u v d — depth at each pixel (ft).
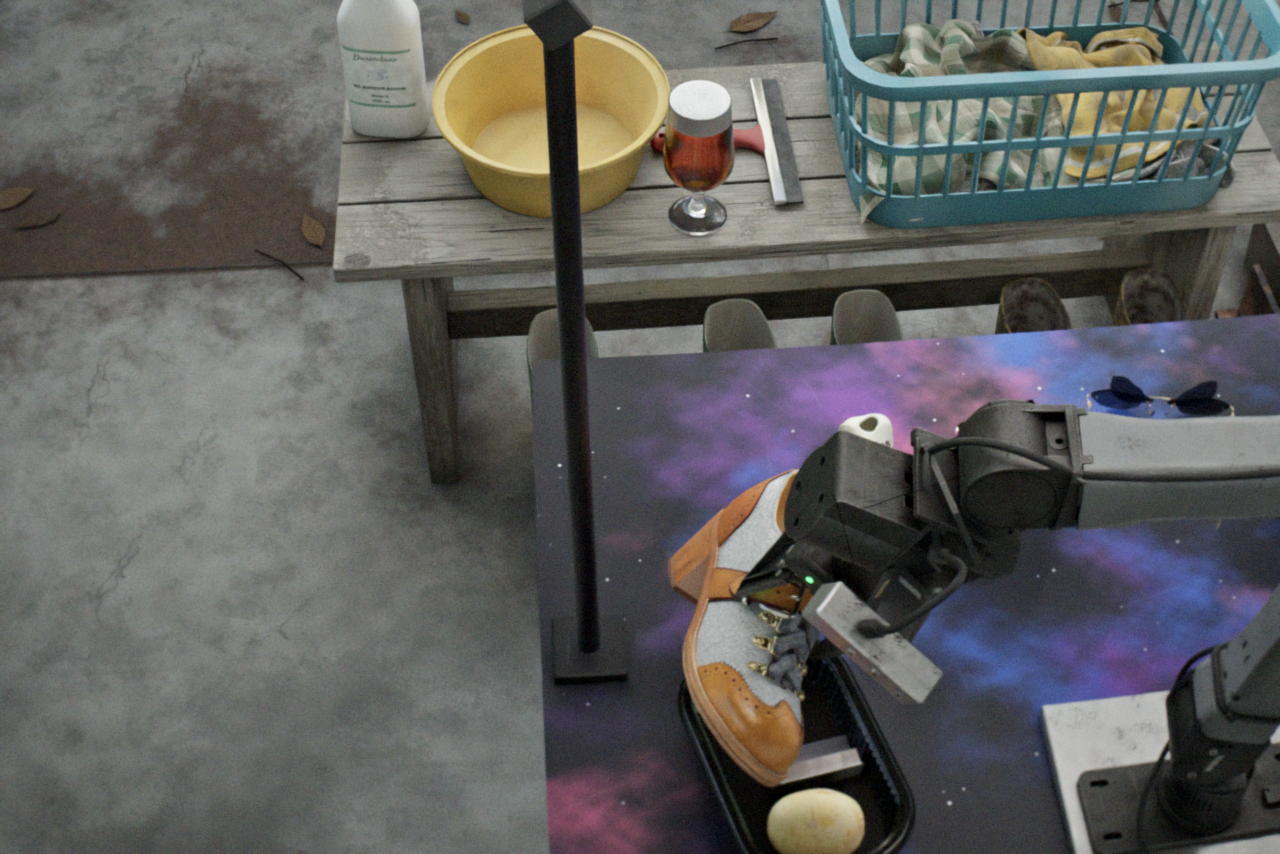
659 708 4.486
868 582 3.625
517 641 7.372
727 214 7.289
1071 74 6.647
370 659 7.272
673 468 5.111
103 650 7.228
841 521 3.351
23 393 8.339
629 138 7.622
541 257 7.081
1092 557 4.868
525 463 8.128
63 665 7.154
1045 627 4.686
